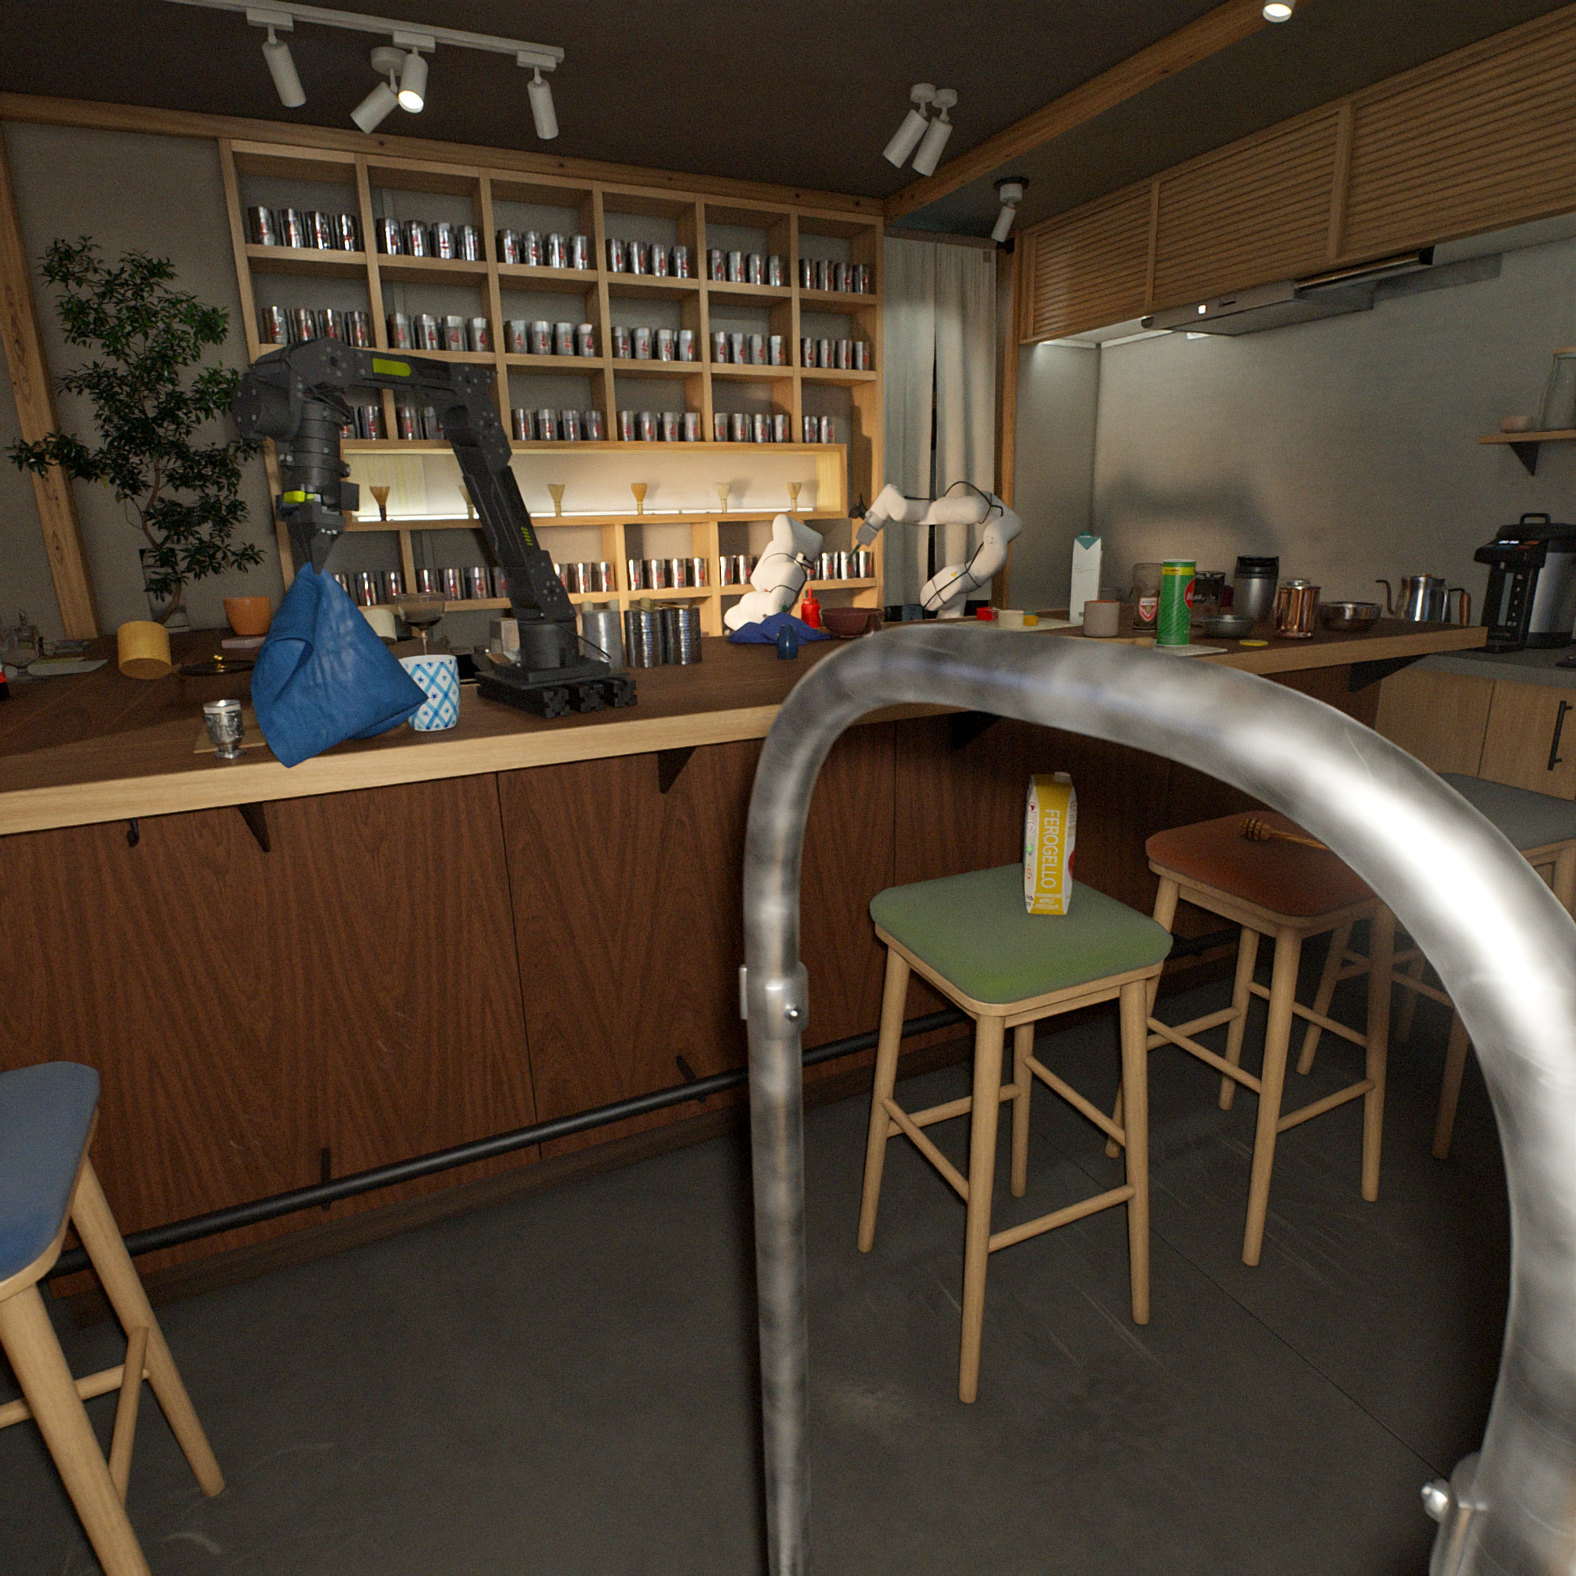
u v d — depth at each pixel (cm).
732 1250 163.8
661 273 316.2
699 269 320.1
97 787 110.5
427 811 151.7
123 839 134.0
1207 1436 127.9
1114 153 299.6
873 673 39.3
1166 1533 115.5
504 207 308.3
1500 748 233.0
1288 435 336.4
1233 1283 153.7
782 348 340.3
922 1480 123.1
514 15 209.1
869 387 363.5
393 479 307.8
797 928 53.1
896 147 255.8
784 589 285.7
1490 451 277.3
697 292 323.7
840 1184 179.6
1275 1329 144.6
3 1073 100.0
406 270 286.6
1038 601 429.1
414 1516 119.4
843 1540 115.9
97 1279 146.2
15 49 212.9
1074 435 416.1
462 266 289.2
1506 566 249.8
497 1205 175.4
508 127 269.9
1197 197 305.6
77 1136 91.3
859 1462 125.8
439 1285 157.0
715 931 180.2
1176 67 227.5
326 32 213.1
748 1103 195.0
